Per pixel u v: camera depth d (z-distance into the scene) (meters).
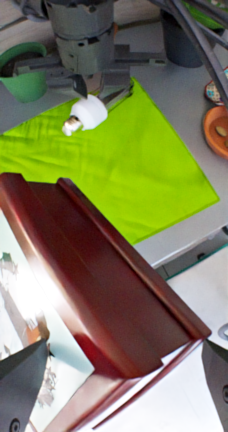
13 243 0.137
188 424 0.322
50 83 0.272
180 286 0.374
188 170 0.387
